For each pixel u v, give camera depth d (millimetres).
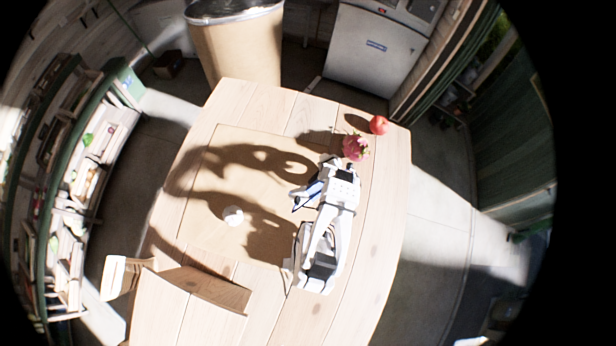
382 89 1412
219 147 538
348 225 244
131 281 316
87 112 852
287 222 469
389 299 1041
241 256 442
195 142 546
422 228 1206
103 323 898
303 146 536
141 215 1270
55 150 658
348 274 422
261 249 447
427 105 1145
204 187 500
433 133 1497
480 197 1224
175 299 242
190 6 775
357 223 464
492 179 1073
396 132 555
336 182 268
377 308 382
